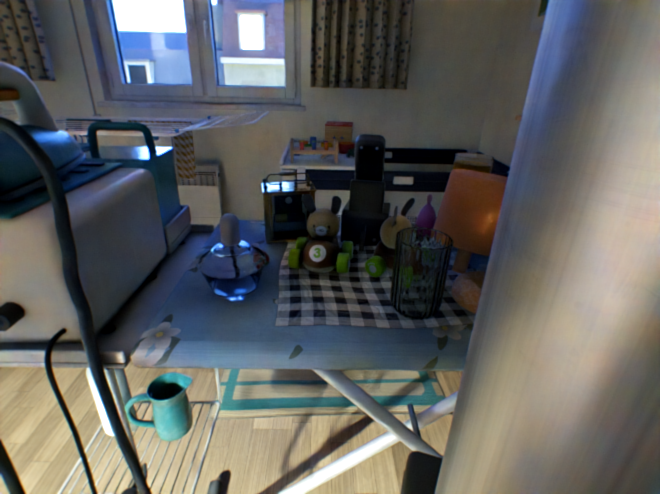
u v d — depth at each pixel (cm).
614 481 7.2
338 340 42.0
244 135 234.4
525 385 7.7
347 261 53.9
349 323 44.7
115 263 46.9
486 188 51.6
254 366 41.5
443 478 11.6
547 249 6.7
